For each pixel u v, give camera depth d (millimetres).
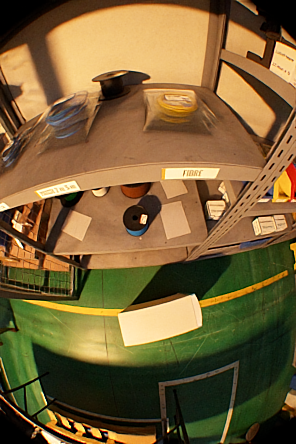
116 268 1167
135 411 637
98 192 722
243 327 912
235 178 258
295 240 1160
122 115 292
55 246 660
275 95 319
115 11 116
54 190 244
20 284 1083
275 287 1003
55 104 214
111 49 258
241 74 305
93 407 624
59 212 733
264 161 235
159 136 253
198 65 320
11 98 252
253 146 252
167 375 810
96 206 735
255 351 788
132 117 285
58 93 356
